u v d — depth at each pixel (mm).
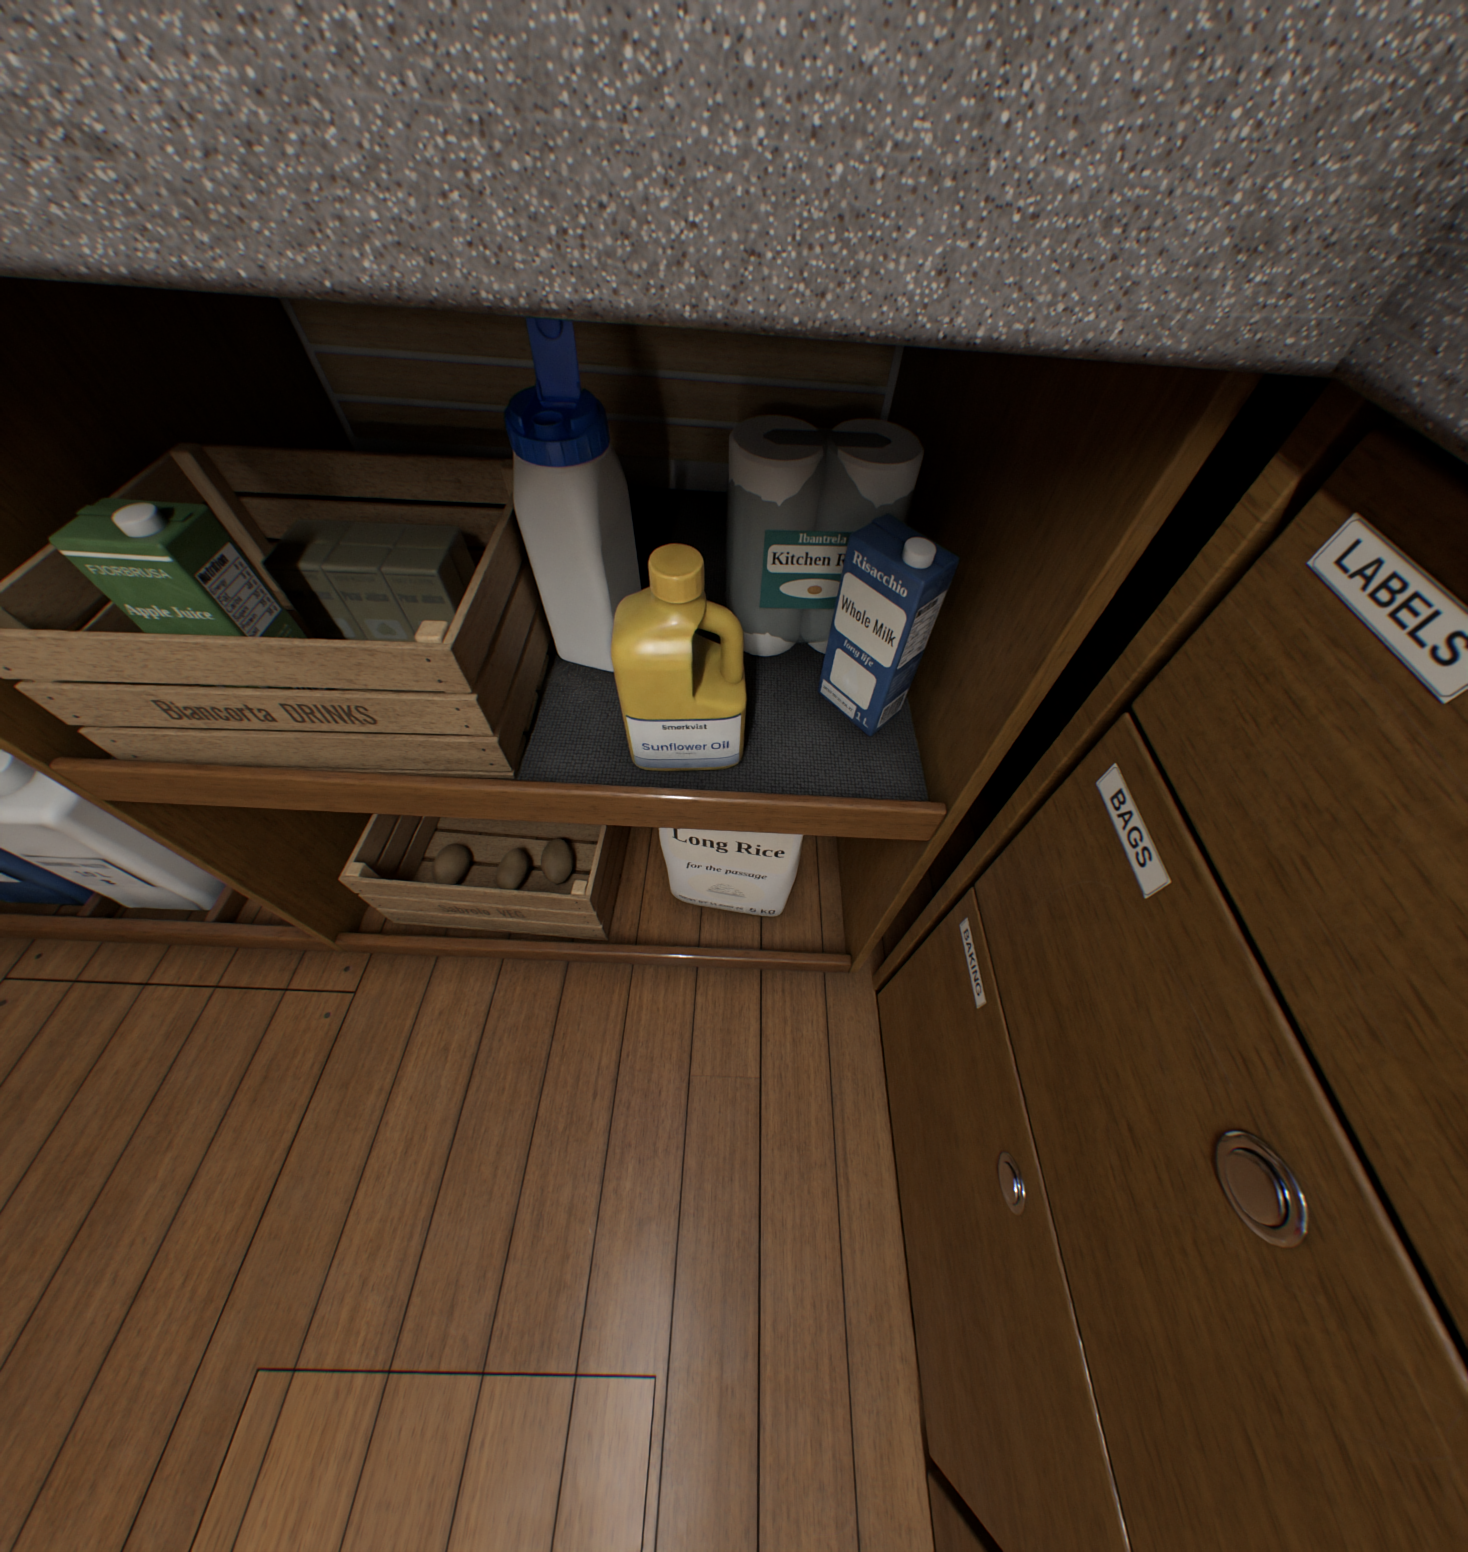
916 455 511
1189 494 850
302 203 168
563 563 533
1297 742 215
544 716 600
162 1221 691
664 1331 658
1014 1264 402
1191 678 267
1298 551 218
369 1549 556
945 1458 504
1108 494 307
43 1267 661
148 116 155
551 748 575
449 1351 639
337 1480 580
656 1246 703
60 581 463
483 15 140
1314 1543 197
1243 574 254
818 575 579
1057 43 141
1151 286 178
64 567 466
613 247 174
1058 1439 343
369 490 604
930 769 568
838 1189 747
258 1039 813
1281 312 183
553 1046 829
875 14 138
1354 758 195
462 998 861
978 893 485
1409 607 181
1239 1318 229
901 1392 640
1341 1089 195
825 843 1059
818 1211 732
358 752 513
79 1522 555
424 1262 682
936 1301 539
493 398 795
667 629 435
